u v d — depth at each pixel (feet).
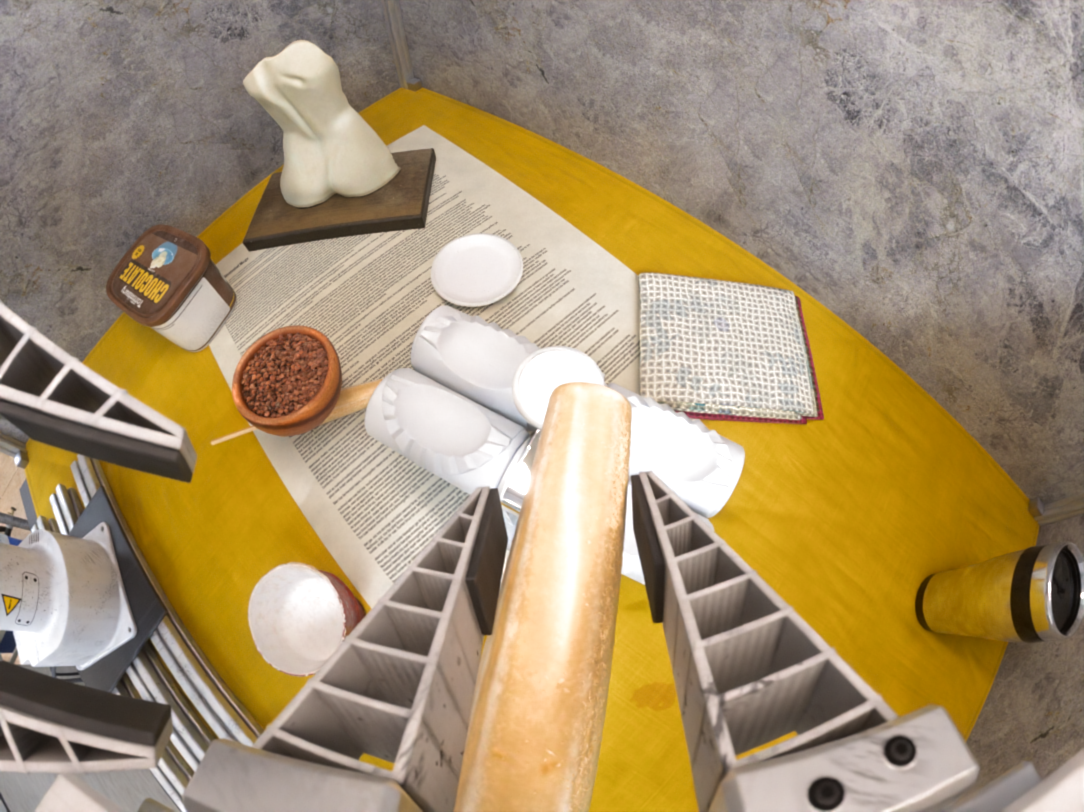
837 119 0.989
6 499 3.914
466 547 0.271
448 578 0.243
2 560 0.600
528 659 0.259
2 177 0.726
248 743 0.883
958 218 0.903
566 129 1.768
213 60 1.216
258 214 1.648
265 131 1.667
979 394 1.207
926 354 1.312
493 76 1.750
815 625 1.119
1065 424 0.925
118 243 1.359
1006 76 0.523
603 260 1.603
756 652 0.184
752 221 1.515
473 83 1.861
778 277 1.595
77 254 1.200
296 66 1.092
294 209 1.646
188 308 1.289
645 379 1.358
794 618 0.175
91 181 1.091
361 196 1.654
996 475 1.274
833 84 0.914
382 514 1.255
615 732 1.025
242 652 1.072
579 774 0.232
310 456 1.318
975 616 0.821
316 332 1.177
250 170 1.742
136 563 1.042
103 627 0.875
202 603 1.120
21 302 1.041
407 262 1.601
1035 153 0.587
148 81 1.046
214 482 1.276
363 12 1.587
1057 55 0.372
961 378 1.240
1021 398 1.052
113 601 0.940
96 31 0.727
